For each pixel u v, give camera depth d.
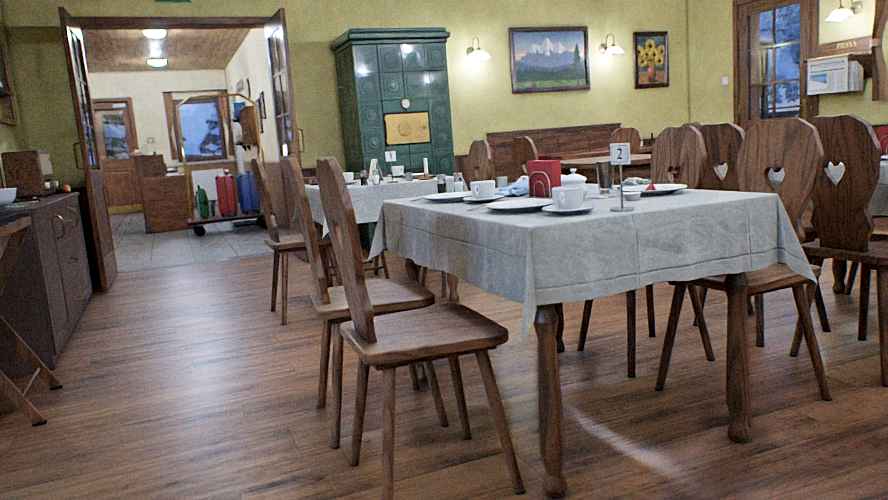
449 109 6.452
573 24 7.601
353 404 2.629
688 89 8.285
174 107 13.609
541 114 7.571
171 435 2.474
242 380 3.010
